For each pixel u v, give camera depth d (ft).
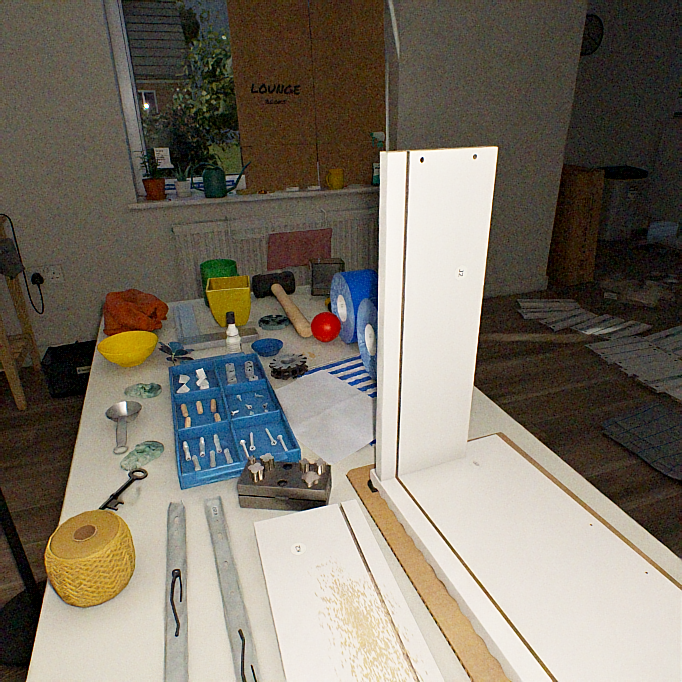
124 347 3.122
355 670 1.311
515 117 9.556
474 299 1.758
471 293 1.743
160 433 2.368
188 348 3.151
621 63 14.006
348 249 9.147
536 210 10.525
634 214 15.066
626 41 13.796
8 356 6.814
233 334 3.006
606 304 10.500
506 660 1.308
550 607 1.436
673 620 1.394
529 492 1.861
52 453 6.242
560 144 10.102
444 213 1.582
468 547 1.635
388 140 9.303
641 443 6.084
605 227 15.094
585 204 10.827
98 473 2.115
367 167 9.322
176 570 1.656
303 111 8.661
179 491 2.007
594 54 13.634
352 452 2.205
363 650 1.357
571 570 1.548
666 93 14.873
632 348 8.469
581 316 9.718
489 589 1.492
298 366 2.798
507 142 9.703
